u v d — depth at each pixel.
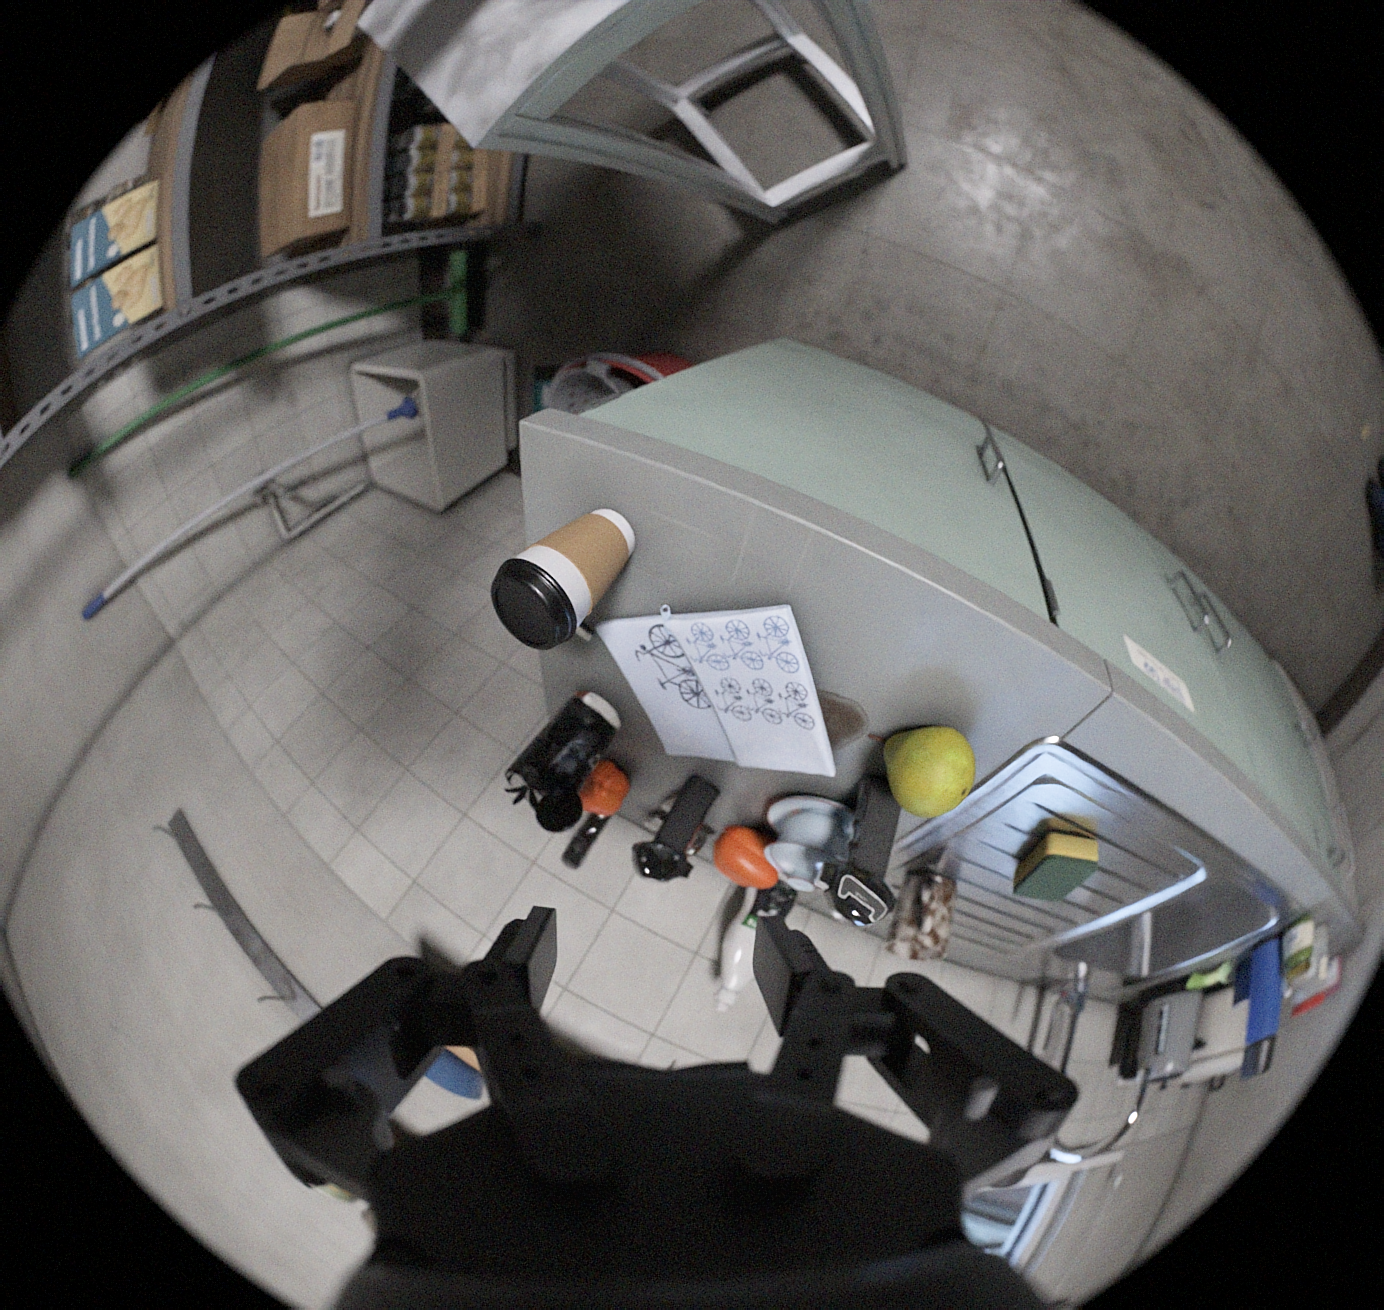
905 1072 0.068
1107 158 0.224
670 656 0.405
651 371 0.845
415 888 0.614
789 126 0.511
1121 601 0.361
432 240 0.650
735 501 0.286
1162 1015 0.356
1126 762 0.249
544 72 0.127
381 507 1.220
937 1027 0.063
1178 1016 0.319
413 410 1.050
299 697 0.777
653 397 0.425
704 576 0.339
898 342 0.779
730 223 0.733
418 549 1.118
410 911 0.588
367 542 1.110
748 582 0.324
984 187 0.446
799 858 0.421
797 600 0.315
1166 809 0.243
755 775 0.486
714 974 0.615
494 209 0.751
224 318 0.519
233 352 0.603
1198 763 0.207
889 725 0.350
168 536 0.620
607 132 0.244
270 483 0.871
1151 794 0.249
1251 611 0.580
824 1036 0.062
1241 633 0.507
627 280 0.919
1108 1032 0.492
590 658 0.480
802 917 0.691
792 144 0.544
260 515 0.933
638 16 0.089
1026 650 0.249
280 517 0.986
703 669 0.381
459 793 0.738
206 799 0.579
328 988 0.465
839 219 0.640
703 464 0.300
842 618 0.307
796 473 0.356
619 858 0.719
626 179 0.715
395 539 1.132
